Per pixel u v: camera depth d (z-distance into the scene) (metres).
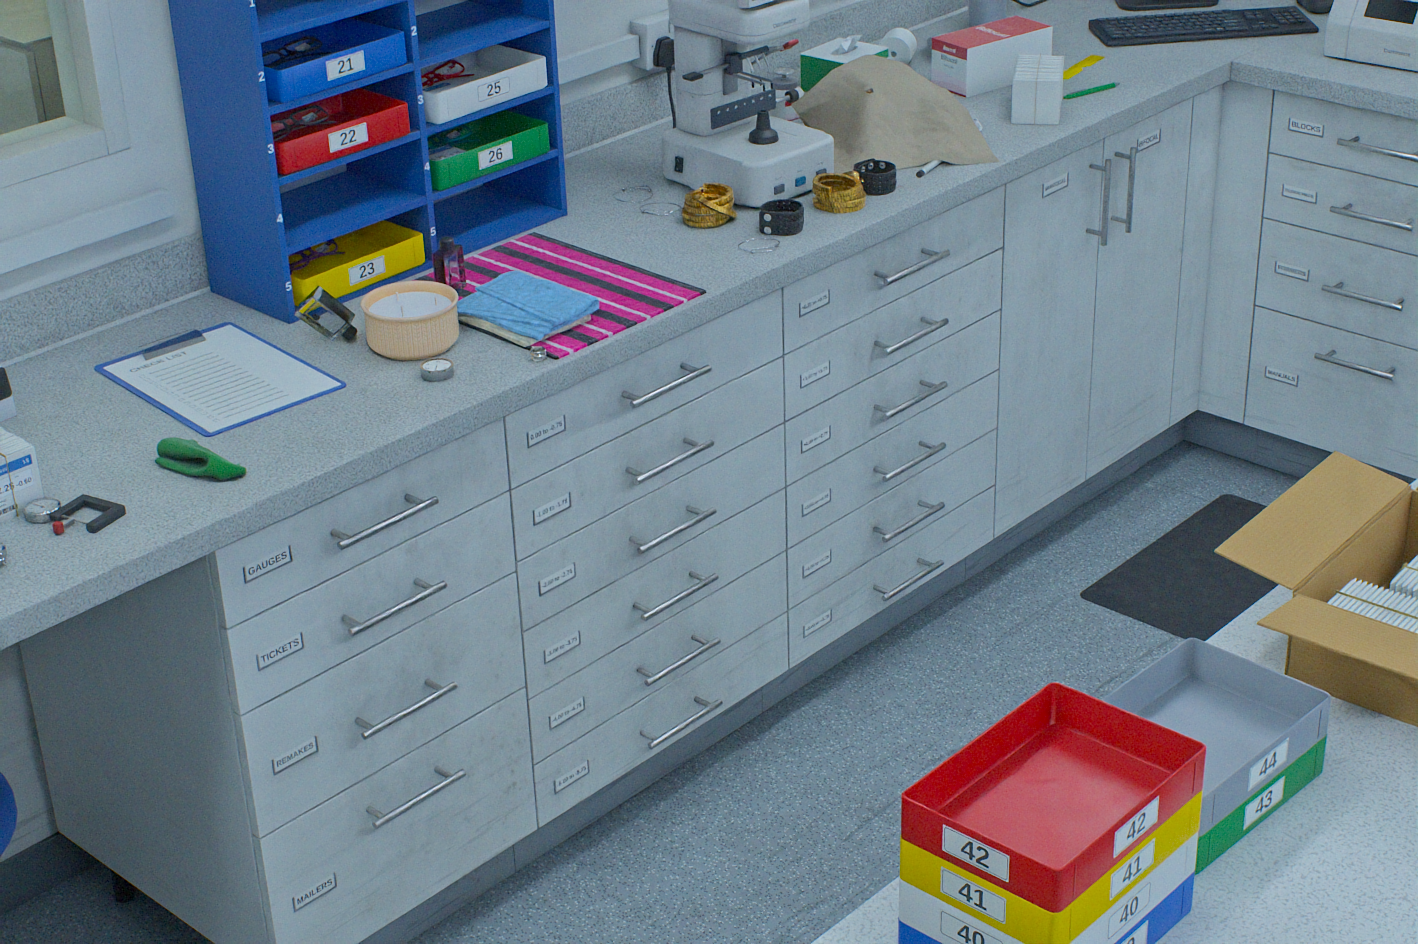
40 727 3.362
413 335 3.105
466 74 3.550
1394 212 4.177
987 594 4.249
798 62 4.288
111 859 3.358
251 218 3.232
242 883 3.069
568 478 3.236
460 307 3.234
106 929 3.432
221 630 2.843
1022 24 4.200
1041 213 3.980
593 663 3.408
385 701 3.088
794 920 3.398
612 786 3.644
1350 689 2.353
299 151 3.179
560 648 3.337
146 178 3.274
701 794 3.699
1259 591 4.206
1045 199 3.976
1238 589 4.215
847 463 3.758
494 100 3.431
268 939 3.084
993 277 3.925
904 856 1.950
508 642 3.245
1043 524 4.453
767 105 3.726
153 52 3.219
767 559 3.668
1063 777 2.015
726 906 3.434
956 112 3.843
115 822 3.296
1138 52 4.335
